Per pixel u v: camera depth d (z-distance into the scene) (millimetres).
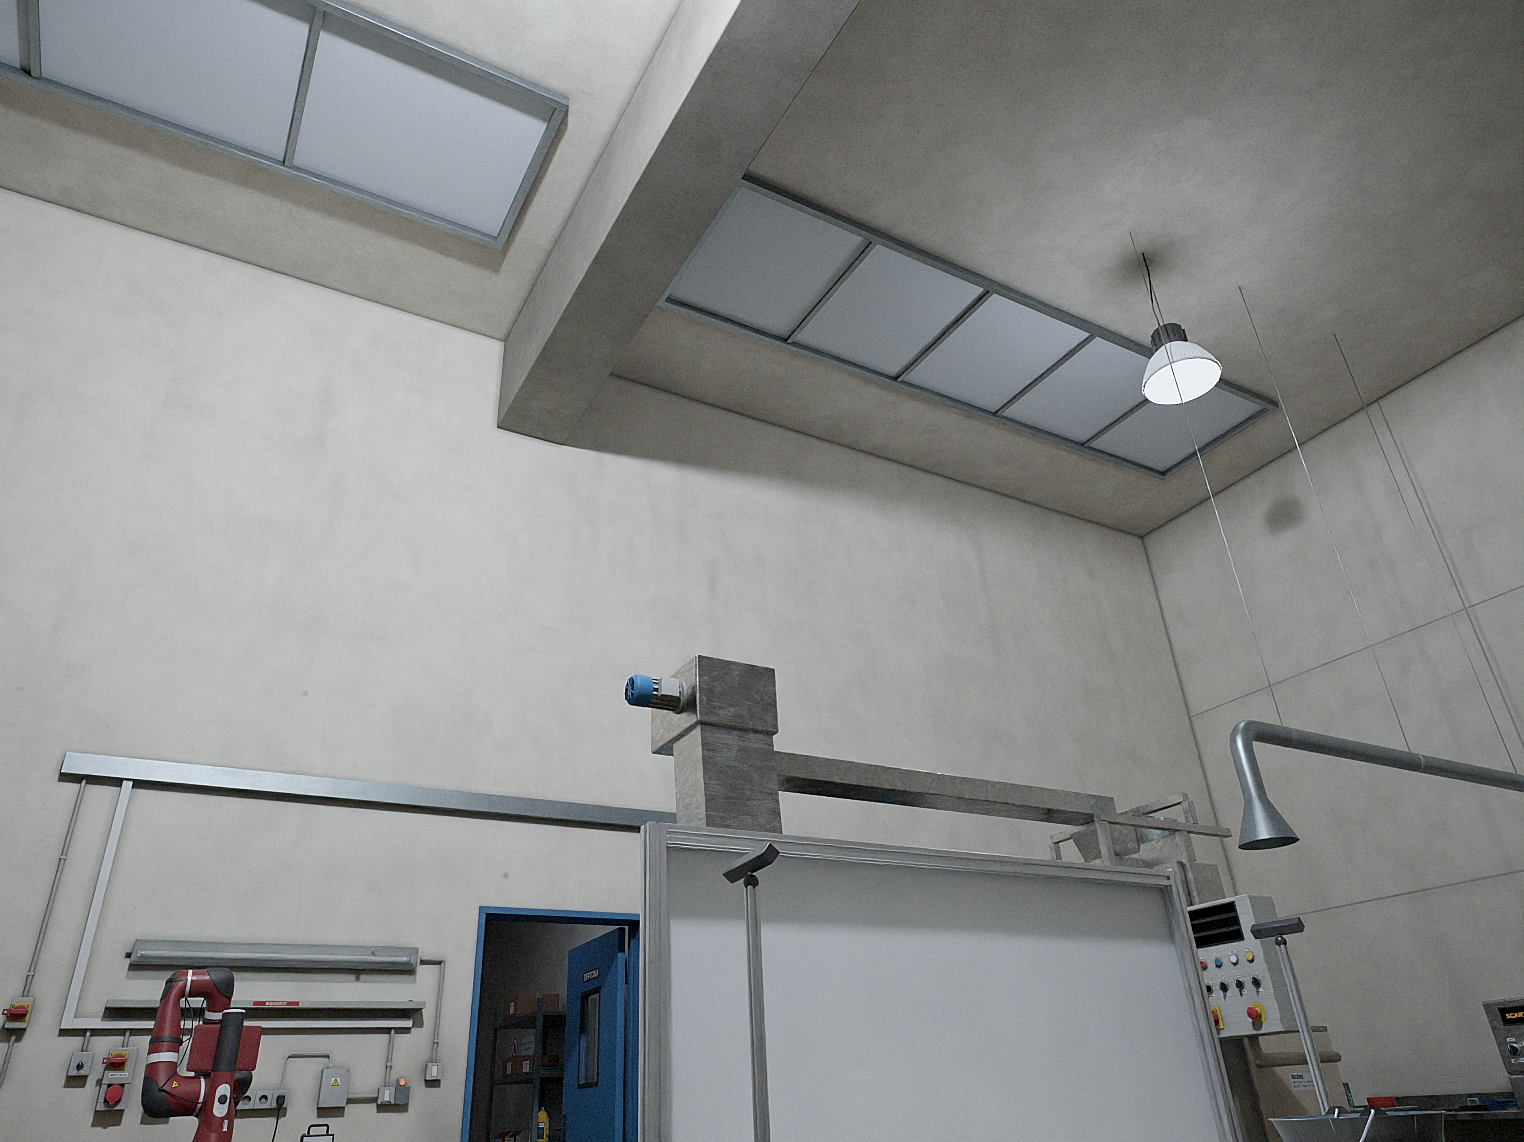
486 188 6123
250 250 6472
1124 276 7039
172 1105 3747
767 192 6182
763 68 4675
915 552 8530
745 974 2130
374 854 5378
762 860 1751
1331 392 8321
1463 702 7409
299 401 6319
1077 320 7352
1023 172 6214
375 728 5669
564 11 5184
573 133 5822
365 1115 4846
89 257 6051
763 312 7176
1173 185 6356
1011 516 9402
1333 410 8544
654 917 2044
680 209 5375
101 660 5140
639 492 7343
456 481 6626
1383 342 7793
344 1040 4938
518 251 6584
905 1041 2248
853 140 5952
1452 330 7706
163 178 5962
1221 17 5379
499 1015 8699
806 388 7960
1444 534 7764
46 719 4910
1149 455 8999
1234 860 8724
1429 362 8035
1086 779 8350
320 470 6186
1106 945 2667
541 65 5441
